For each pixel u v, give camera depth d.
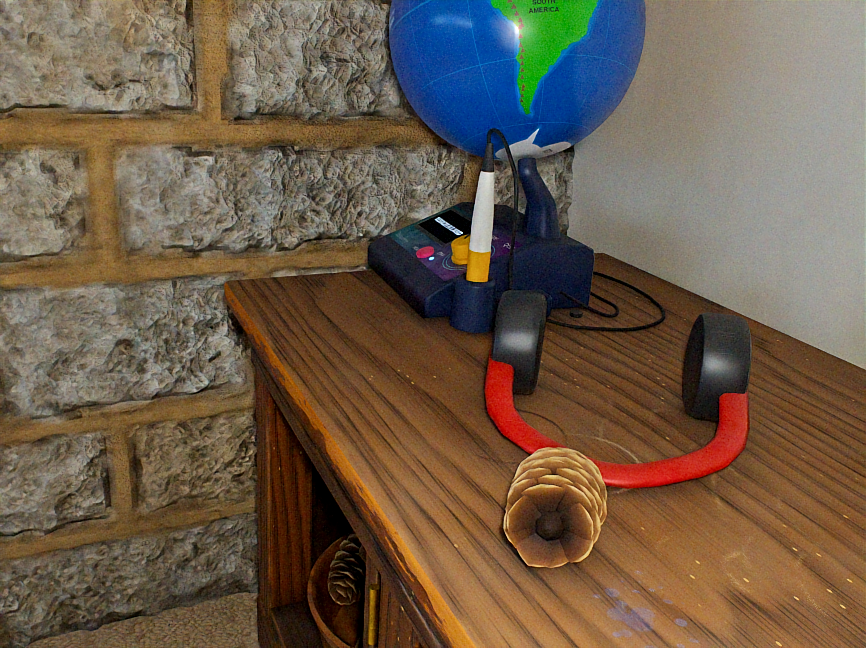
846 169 0.664
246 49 0.800
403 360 0.608
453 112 0.666
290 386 0.570
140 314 0.844
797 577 0.389
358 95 0.864
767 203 0.741
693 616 0.358
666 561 0.395
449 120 0.678
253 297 0.722
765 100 0.732
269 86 0.816
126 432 0.881
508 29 0.610
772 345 0.685
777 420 0.550
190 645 0.931
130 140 0.779
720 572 0.389
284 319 0.675
